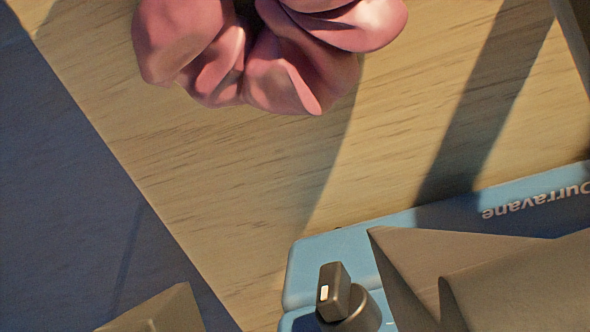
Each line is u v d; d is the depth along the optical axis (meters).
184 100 0.504
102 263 0.835
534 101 0.487
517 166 0.507
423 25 0.471
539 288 0.083
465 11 0.465
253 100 0.470
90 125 0.970
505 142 0.500
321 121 0.503
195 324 0.156
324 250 0.520
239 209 0.536
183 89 0.500
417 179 0.516
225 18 0.456
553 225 0.473
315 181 0.522
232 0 0.472
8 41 1.174
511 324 0.082
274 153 0.516
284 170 0.521
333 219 0.534
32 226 0.902
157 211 0.542
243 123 0.508
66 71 0.500
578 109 0.487
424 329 0.116
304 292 0.507
